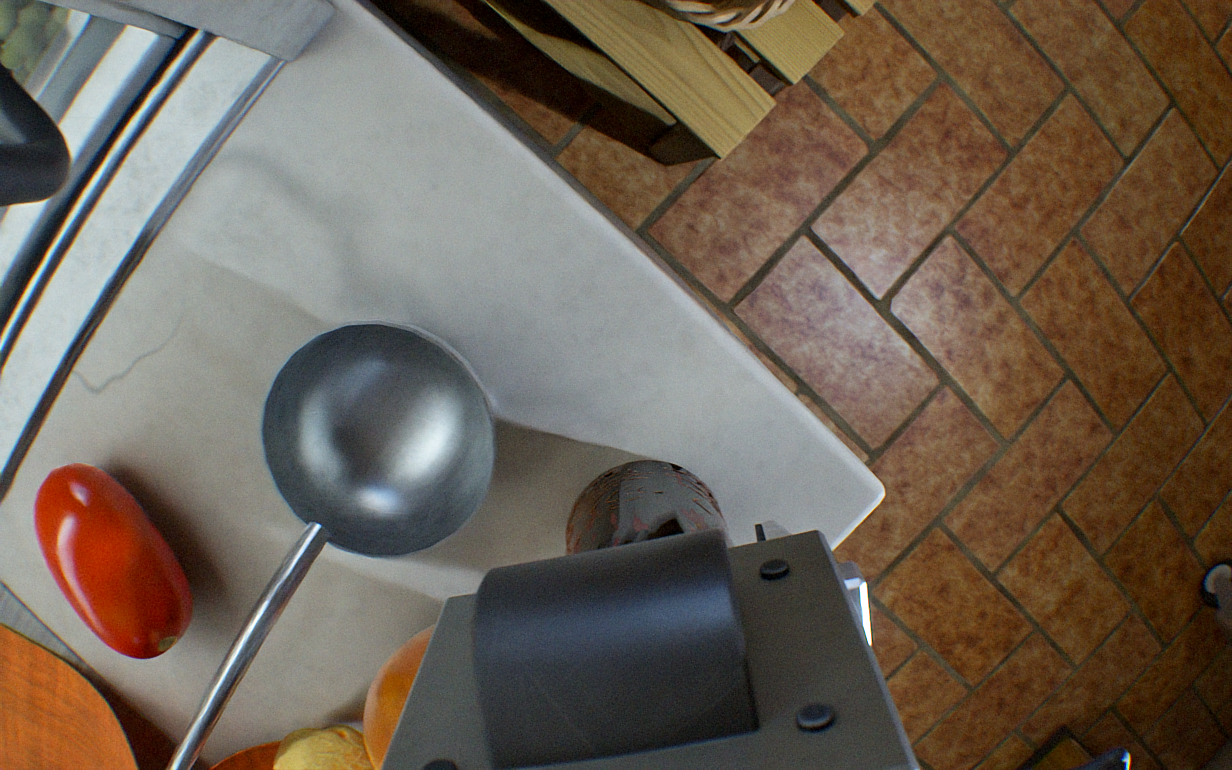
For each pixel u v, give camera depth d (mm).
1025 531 1275
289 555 260
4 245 260
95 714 317
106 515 270
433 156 279
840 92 1126
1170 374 1225
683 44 650
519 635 135
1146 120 1132
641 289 290
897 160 1148
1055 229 1170
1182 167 1148
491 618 139
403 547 275
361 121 275
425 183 281
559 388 296
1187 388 1230
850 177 1154
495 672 132
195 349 291
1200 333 1209
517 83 1118
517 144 281
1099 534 1282
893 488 1252
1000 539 1277
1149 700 1370
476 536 308
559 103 1125
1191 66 1110
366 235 284
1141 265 1183
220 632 316
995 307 1195
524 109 1126
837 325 1198
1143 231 1171
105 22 295
